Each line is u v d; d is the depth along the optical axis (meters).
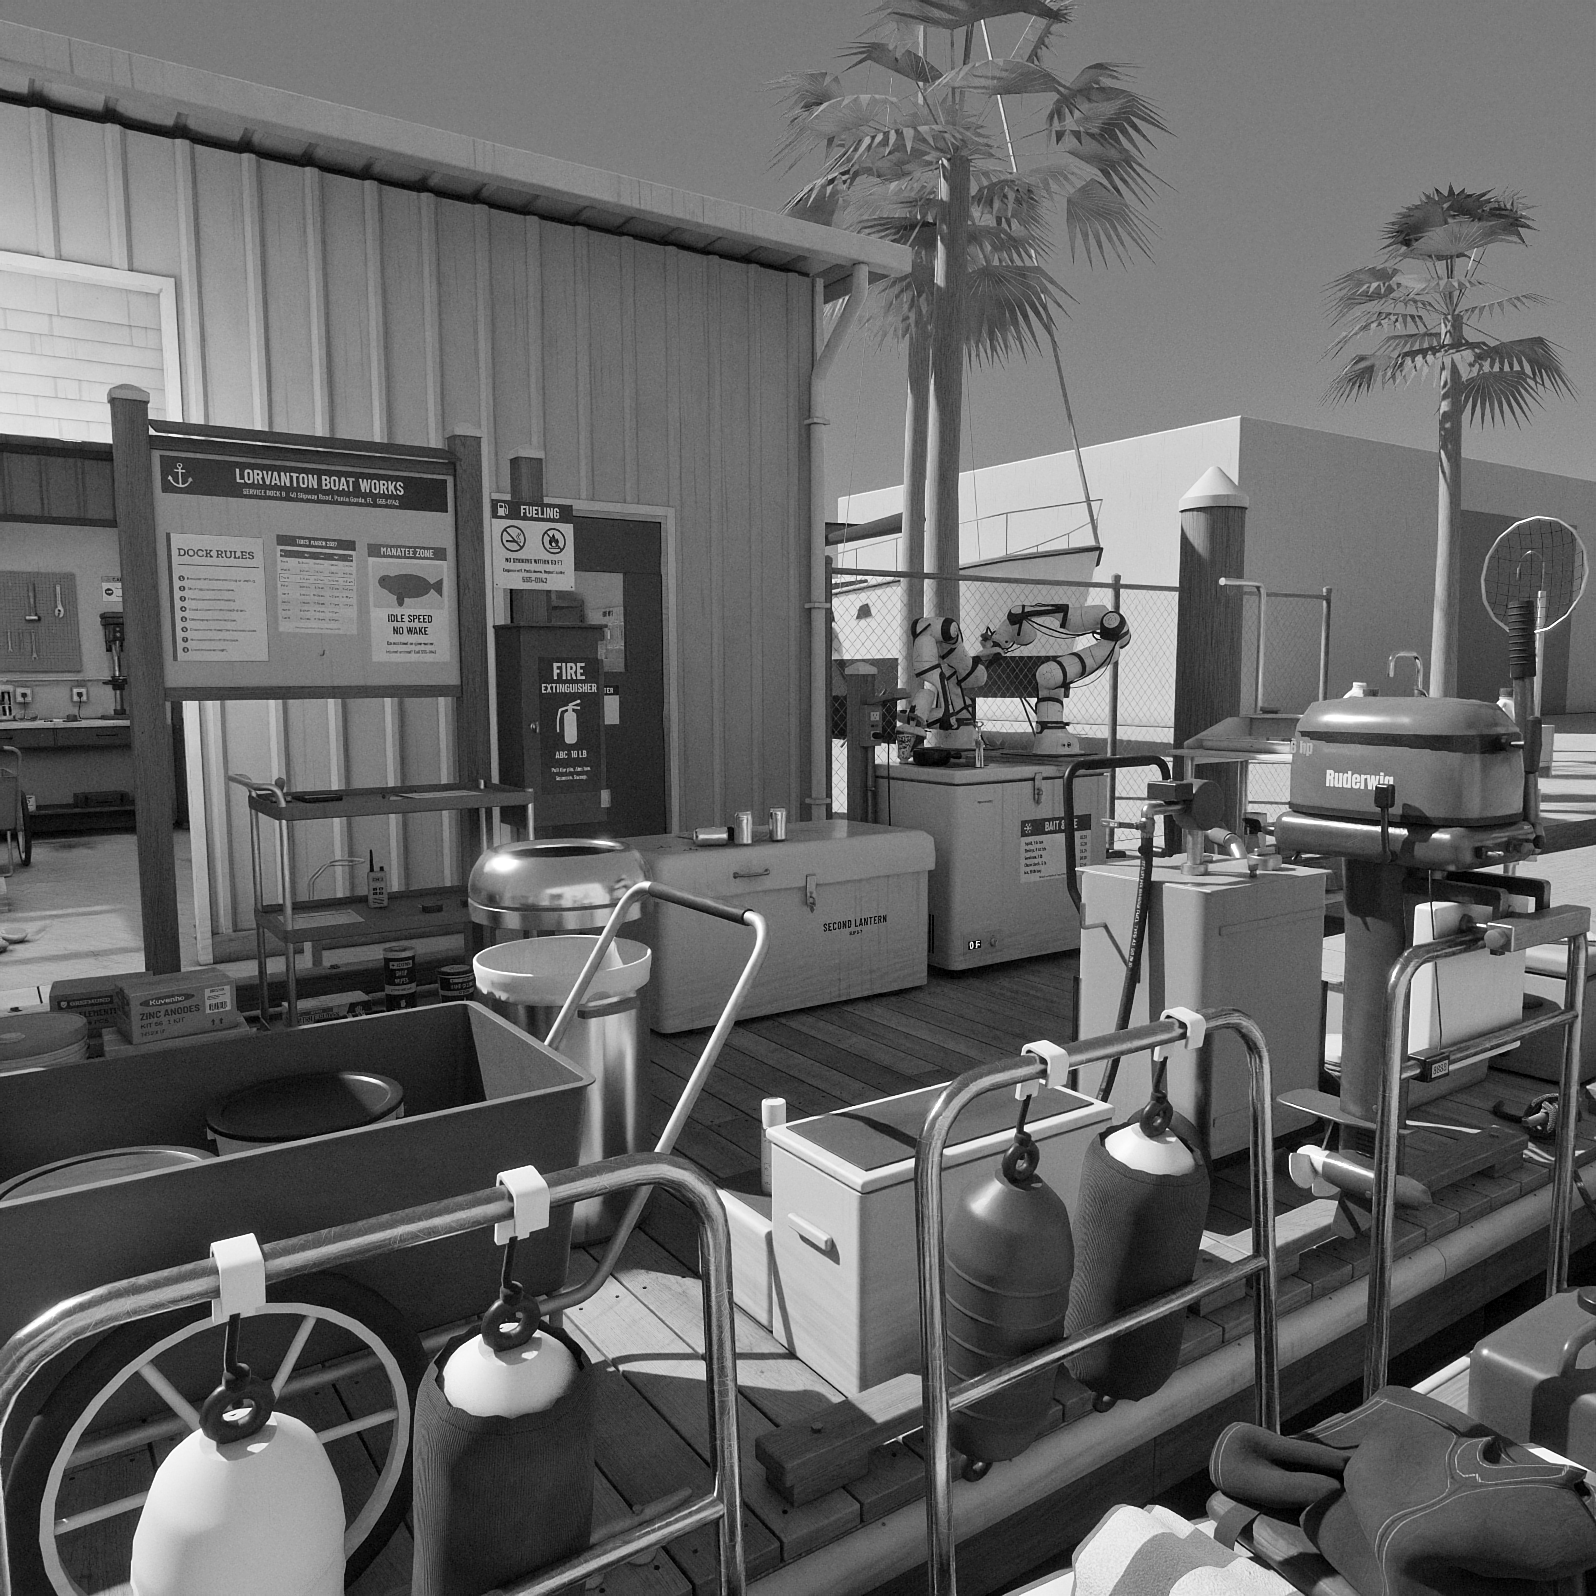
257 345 5.123
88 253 4.778
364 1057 2.143
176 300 4.963
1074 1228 1.718
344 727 5.470
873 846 4.492
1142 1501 2.194
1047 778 5.058
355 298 5.351
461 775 4.190
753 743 6.710
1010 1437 1.526
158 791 3.619
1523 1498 1.155
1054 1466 1.991
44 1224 1.424
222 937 5.240
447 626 4.090
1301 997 2.884
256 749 5.279
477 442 4.070
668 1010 4.081
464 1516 1.101
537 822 4.060
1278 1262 2.452
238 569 3.713
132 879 7.429
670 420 6.251
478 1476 1.088
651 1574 1.669
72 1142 1.893
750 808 6.744
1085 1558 1.165
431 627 4.060
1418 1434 1.283
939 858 4.850
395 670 4.006
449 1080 2.227
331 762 5.456
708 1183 1.200
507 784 4.149
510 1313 1.137
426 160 4.979
